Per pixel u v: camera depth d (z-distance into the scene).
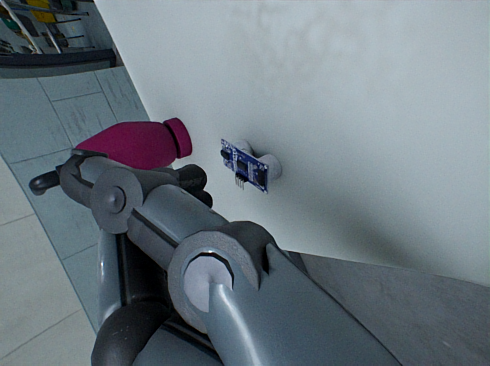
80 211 1.149
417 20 0.075
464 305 0.956
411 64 0.079
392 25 0.079
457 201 0.084
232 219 0.237
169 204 0.066
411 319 1.156
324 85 0.106
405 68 0.081
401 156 0.092
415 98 0.082
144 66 0.265
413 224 0.099
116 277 0.069
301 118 0.123
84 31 4.146
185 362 0.051
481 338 0.976
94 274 1.137
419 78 0.079
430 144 0.083
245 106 0.154
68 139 1.169
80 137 1.192
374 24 0.083
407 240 0.103
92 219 1.165
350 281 1.378
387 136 0.094
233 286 0.053
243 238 0.057
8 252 1.028
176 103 0.236
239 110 0.161
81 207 1.153
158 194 0.067
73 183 0.075
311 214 0.144
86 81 1.240
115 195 0.068
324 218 0.137
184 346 0.054
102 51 3.211
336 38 0.094
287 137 0.135
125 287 0.066
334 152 0.115
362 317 1.414
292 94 0.121
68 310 1.079
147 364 0.053
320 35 0.099
